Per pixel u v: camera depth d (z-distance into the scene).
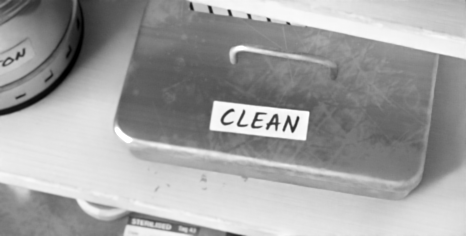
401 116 0.897
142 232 1.314
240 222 0.902
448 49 0.650
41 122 0.931
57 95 0.943
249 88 0.899
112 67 0.959
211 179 0.918
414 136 0.889
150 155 0.901
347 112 0.895
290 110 0.892
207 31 0.921
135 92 0.891
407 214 0.915
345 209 0.913
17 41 0.856
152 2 0.930
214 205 0.907
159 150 0.876
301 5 0.643
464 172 0.935
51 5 0.872
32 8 0.844
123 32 0.975
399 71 0.916
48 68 0.916
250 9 0.656
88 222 1.316
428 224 0.912
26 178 0.908
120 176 0.914
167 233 1.316
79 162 0.917
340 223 0.907
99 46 0.967
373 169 0.874
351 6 0.644
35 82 0.914
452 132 0.952
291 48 0.919
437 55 0.926
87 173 0.913
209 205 0.907
